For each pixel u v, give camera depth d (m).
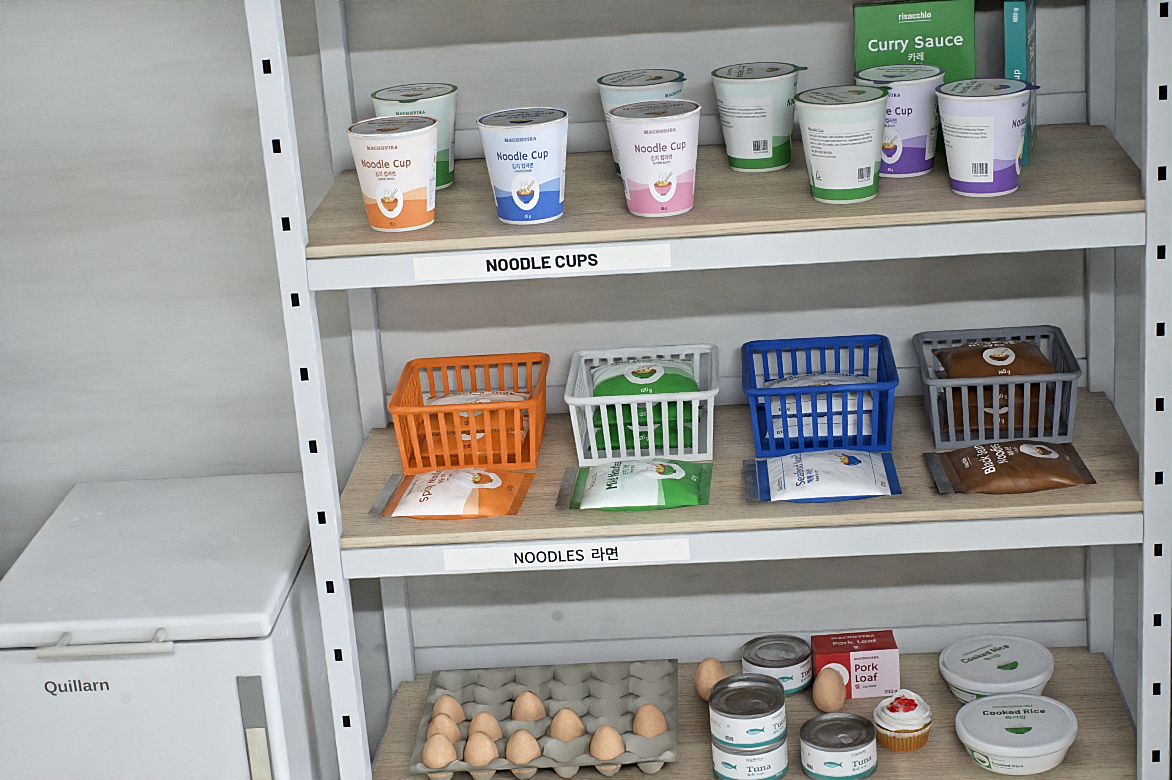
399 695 2.711
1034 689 2.550
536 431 2.475
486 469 2.404
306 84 2.544
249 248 2.612
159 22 2.530
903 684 2.639
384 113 2.377
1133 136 2.510
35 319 2.657
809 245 2.176
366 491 2.439
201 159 2.580
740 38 2.498
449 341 2.636
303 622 2.418
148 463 2.710
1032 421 2.442
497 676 2.688
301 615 2.410
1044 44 2.481
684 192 2.221
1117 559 2.680
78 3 2.528
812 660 2.649
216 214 2.601
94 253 2.625
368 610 2.758
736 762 2.423
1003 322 2.590
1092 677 2.620
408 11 2.509
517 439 2.455
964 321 2.592
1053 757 2.404
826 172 2.209
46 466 2.719
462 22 2.510
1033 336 2.594
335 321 2.636
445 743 2.474
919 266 2.574
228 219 2.602
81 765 2.311
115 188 2.597
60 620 2.262
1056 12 2.469
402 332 2.636
